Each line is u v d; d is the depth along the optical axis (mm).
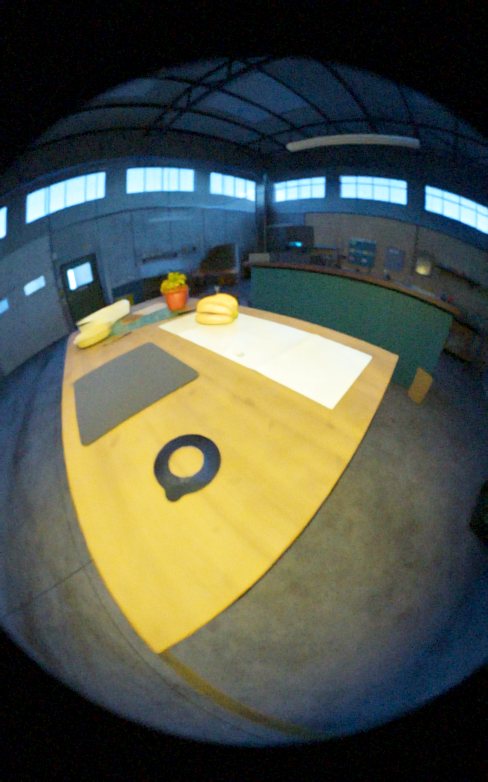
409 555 620
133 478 226
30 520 545
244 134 2587
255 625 463
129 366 452
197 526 188
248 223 6592
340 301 1759
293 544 767
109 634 259
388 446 1179
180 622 99
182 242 5251
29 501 643
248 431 298
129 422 306
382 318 1553
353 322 1786
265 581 632
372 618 417
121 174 2114
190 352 500
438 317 1156
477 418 1316
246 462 256
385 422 1351
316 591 579
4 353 2108
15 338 2322
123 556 144
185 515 196
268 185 5672
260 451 270
